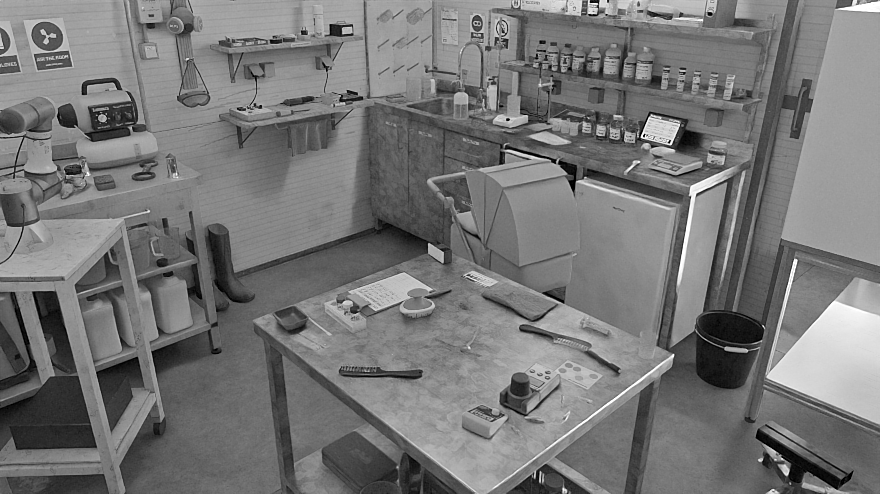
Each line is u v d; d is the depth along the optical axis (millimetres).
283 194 3870
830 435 2642
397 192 4089
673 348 3203
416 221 4029
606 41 3372
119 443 2247
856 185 2168
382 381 1609
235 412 2735
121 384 2375
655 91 3028
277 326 1835
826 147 2197
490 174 2537
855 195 2178
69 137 2998
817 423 2708
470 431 1447
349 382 1604
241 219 3730
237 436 2602
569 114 3524
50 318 3073
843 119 2139
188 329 2998
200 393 2848
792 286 3803
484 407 1489
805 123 2892
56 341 2897
